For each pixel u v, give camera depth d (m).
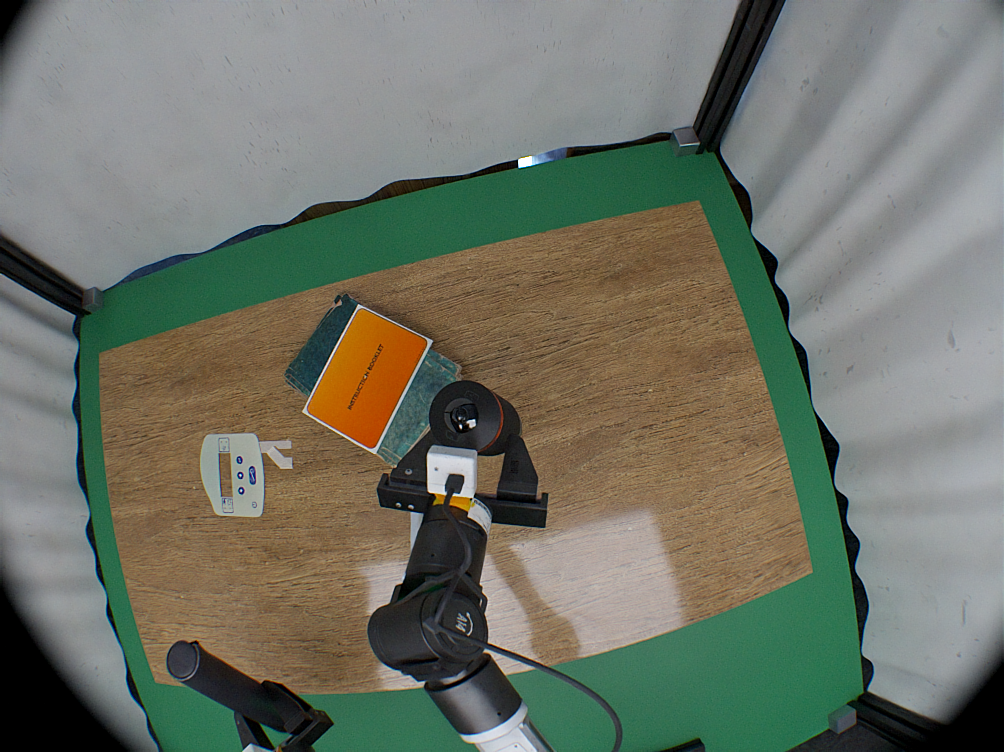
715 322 0.802
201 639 0.633
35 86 0.373
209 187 0.713
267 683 0.447
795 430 0.748
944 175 0.400
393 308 0.811
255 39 0.500
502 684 0.315
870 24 0.430
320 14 0.500
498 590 0.682
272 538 0.698
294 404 0.764
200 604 0.654
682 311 0.808
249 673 0.620
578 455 0.743
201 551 0.684
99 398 0.759
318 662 0.636
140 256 0.807
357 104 0.671
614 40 0.662
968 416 0.431
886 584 0.592
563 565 0.693
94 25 0.360
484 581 0.686
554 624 0.665
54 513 0.588
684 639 0.653
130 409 0.754
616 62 0.707
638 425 0.755
